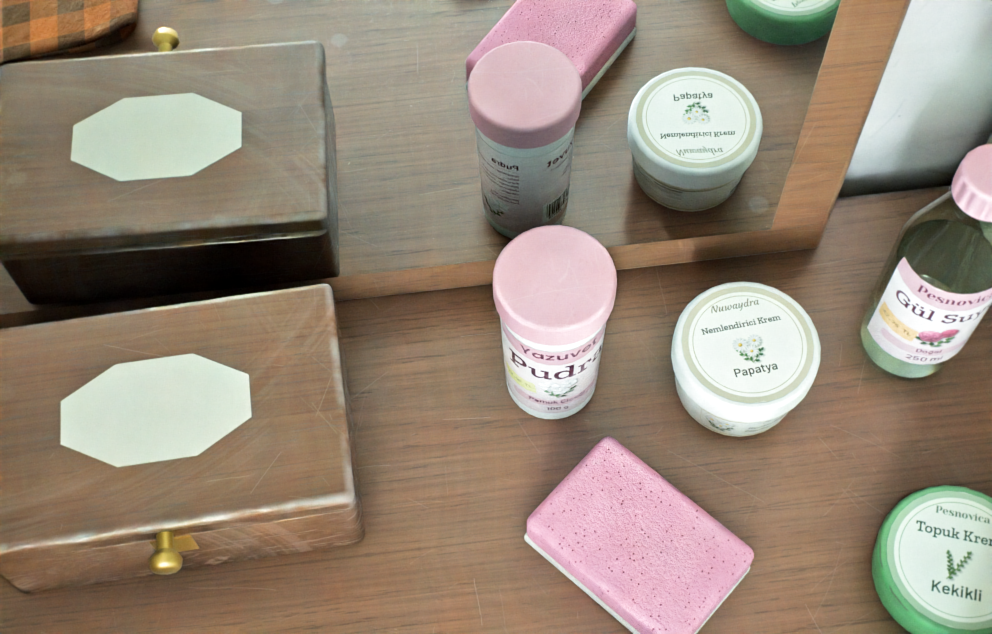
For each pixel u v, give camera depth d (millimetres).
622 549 670
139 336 683
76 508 640
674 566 665
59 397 668
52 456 653
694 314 710
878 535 681
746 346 701
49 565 661
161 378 671
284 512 642
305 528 671
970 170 608
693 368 695
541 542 682
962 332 692
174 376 672
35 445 656
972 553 670
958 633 652
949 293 655
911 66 727
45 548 635
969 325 687
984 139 800
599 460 692
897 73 731
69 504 641
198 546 669
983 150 613
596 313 634
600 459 693
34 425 661
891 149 798
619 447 696
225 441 655
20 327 687
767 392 688
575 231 655
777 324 707
